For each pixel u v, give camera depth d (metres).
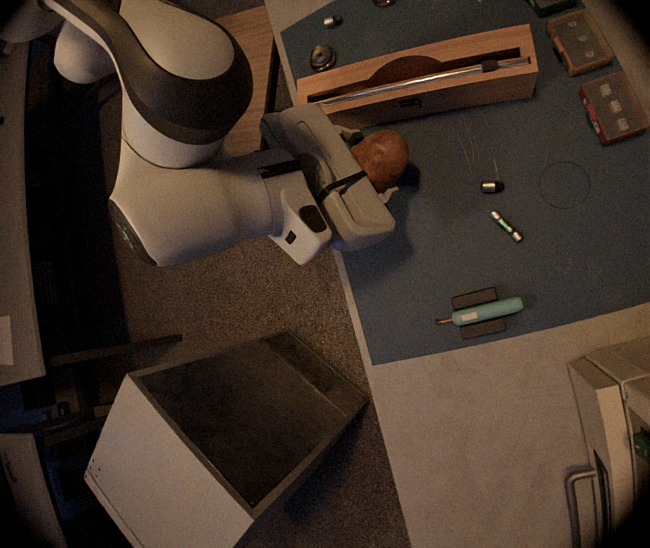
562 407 0.432
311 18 0.607
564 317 0.435
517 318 0.460
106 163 2.270
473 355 0.484
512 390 0.460
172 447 0.783
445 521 0.488
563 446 0.428
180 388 0.920
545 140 0.449
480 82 0.425
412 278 0.521
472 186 0.489
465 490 0.479
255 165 0.334
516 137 0.465
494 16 0.476
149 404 0.817
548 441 0.437
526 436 0.449
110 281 2.203
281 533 1.623
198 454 0.762
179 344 1.925
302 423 1.069
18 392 2.800
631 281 0.402
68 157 2.481
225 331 1.791
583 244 0.428
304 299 1.605
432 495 0.498
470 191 0.490
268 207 0.335
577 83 0.430
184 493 0.766
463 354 0.490
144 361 2.046
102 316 2.233
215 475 0.736
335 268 1.545
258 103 0.844
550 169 0.446
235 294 1.771
